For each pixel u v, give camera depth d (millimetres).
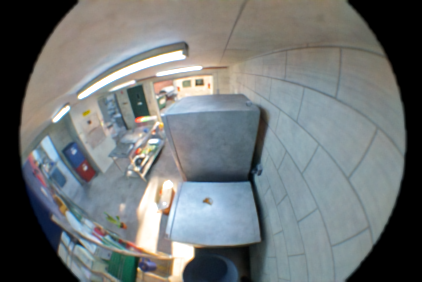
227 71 3393
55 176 1187
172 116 855
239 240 658
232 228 753
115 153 1815
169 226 772
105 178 2291
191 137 964
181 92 6049
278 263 407
